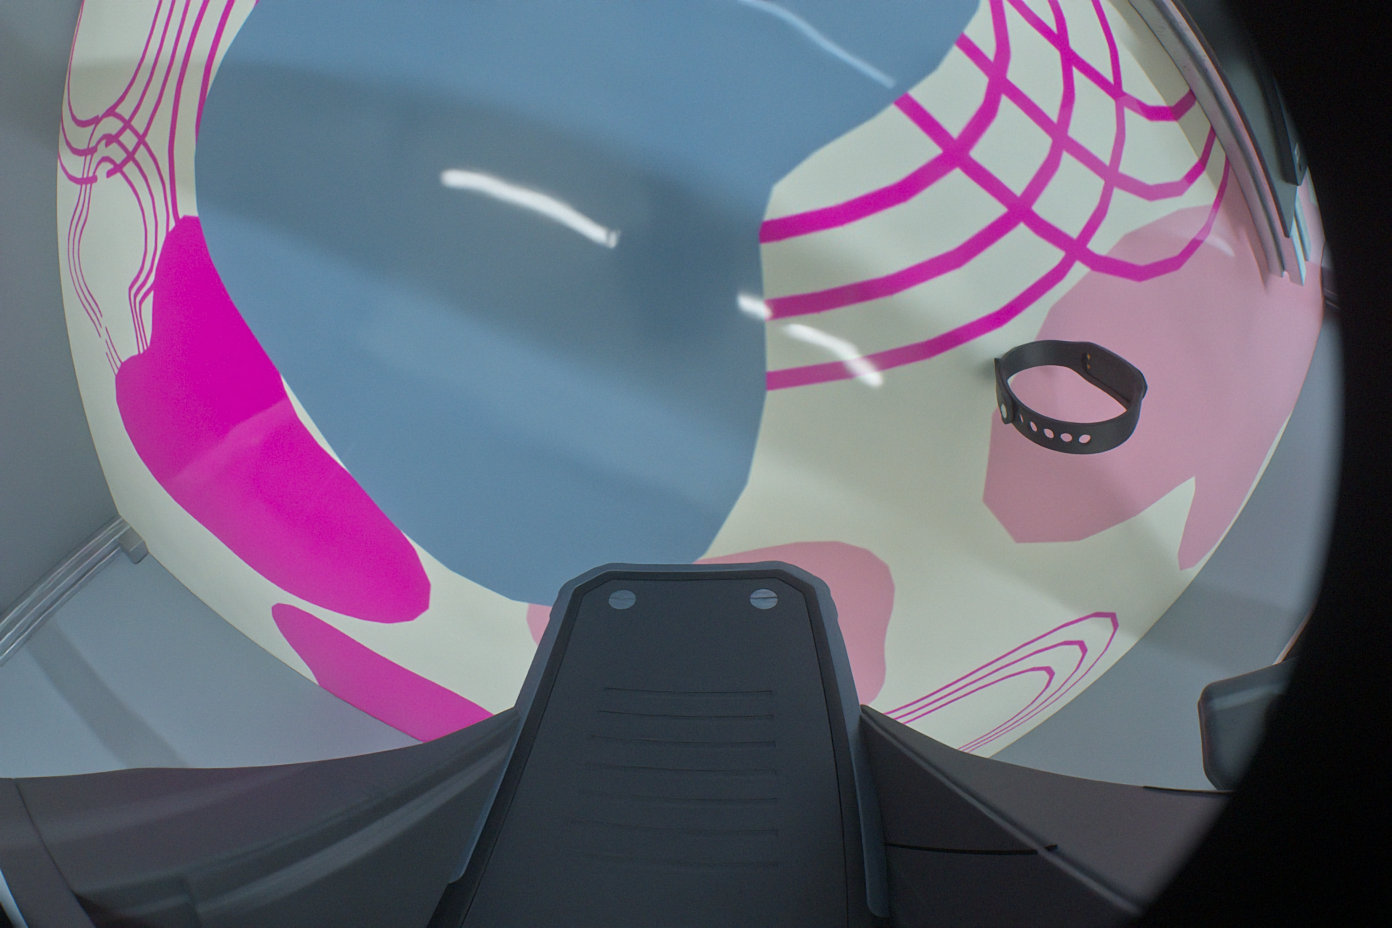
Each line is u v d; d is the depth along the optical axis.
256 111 0.180
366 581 0.323
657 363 0.196
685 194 0.164
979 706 0.260
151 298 0.257
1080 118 0.093
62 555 0.366
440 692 0.388
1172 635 0.140
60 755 0.188
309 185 0.193
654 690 0.069
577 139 0.163
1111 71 0.071
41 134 0.190
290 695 0.460
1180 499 0.131
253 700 0.426
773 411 0.193
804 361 0.180
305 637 0.420
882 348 0.169
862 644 0.245
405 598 0.319
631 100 0.152
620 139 0.160
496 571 0.278
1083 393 0.143
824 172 0.146
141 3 0.149
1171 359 0.110
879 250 0.153
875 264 0.156
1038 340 0.144
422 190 0.184
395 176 0.184
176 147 0.197
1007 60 0.098
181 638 0.434
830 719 0.054
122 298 0.269
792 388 0.187
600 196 0.171
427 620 0.326
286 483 0.296
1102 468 0.152
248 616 0.453
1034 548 0.185
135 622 0.406
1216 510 0.113
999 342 0.151
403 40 0.154
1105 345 0.129
